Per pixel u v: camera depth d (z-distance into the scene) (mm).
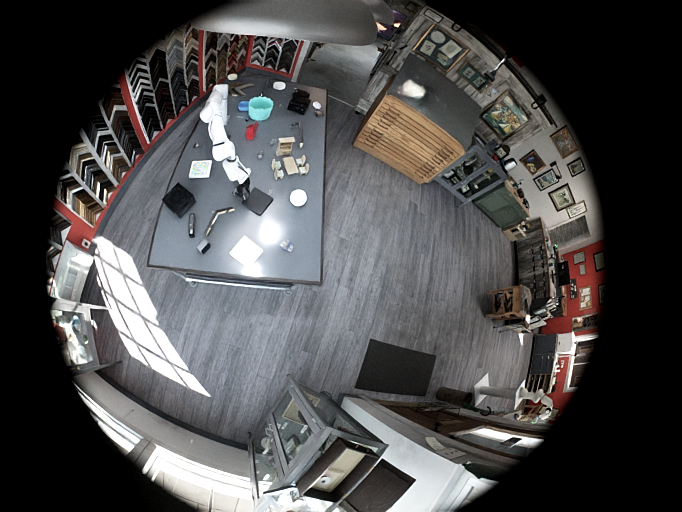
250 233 1185
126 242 1564
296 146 1432
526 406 2925
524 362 3250
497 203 3151
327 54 3507
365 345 2147
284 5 107
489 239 3444
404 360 2242
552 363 2646
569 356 2348
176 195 999
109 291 1390
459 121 1975
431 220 2913
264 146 1349
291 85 1614
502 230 3752
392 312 2340
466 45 1280
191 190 1117
